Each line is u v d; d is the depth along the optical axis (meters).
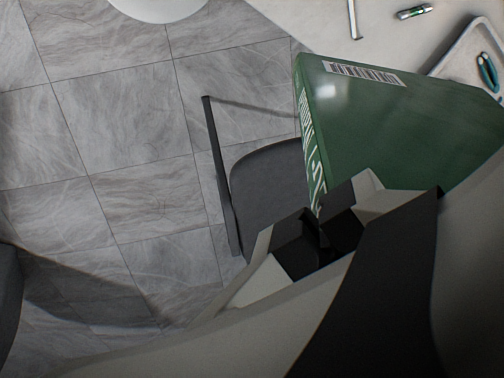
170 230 1.790
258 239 0.094
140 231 1.767
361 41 0.583
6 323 1.390
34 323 2.106
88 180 1.589
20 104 1.387
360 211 0.073
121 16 1.288
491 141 0.171
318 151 0.145
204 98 1.467
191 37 1.358
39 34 1.278
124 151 1.546
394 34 0.585
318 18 0.556
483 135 0.178
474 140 0.170
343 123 0.168
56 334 2.189
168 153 1.582
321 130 0.157
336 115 0.175
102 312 2.054
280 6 0.539
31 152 1.488
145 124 1.501
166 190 1.673
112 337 2.224
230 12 1.335
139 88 1.423
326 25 0.563
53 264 1.808
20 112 1.402
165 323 2.173
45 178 1.555
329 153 0.139
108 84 1.398
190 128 1.539
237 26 1.363
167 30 1.333
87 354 2.367
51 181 1.566
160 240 1.812
